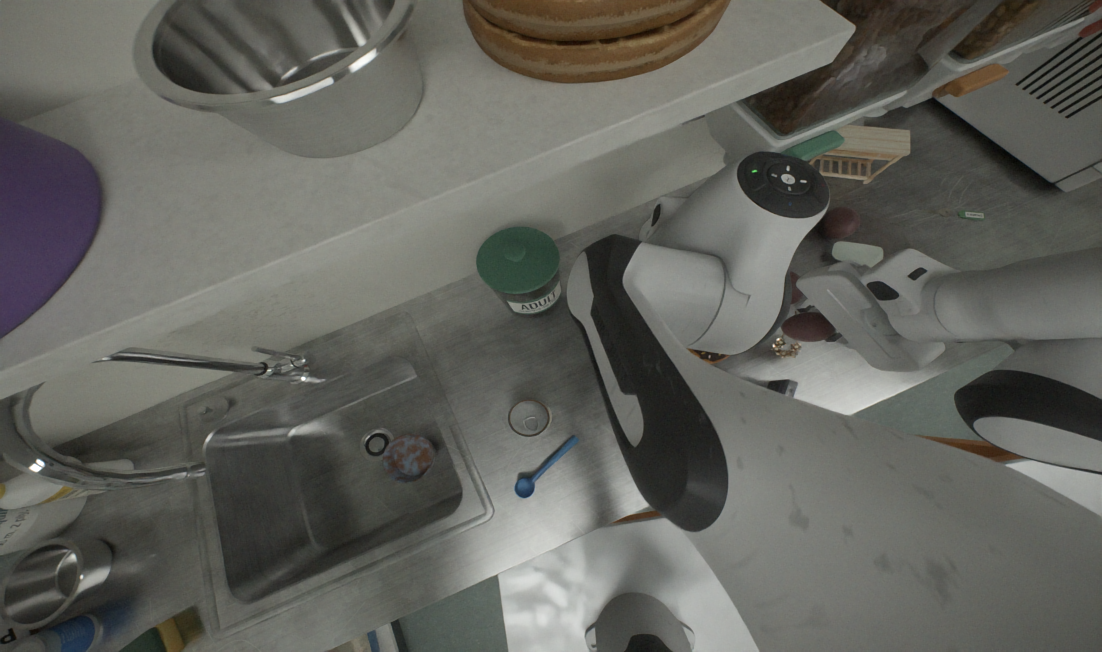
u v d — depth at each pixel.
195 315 0.189
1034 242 0.608
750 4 0.203
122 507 0.611
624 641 0.473
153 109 0.224
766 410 0.114
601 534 0.589
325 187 0.189
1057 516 0.078
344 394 0.741
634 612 0.518
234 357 0.626
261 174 0.197
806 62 0.199
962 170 0.664
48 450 0.303
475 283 0.686
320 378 0.651
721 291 0.235
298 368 0.605
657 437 0.122
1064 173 0.606
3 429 0.287
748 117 0.360
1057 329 0.264
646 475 0.128
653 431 0.125
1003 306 0.284
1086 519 0.079
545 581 0.575
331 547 0.712
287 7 0.197
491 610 1.268
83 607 0.565
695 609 0.545
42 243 0.174
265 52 0.205
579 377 0.608
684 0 0.165
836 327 0.475
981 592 0.068
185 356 0.460
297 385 0.651
